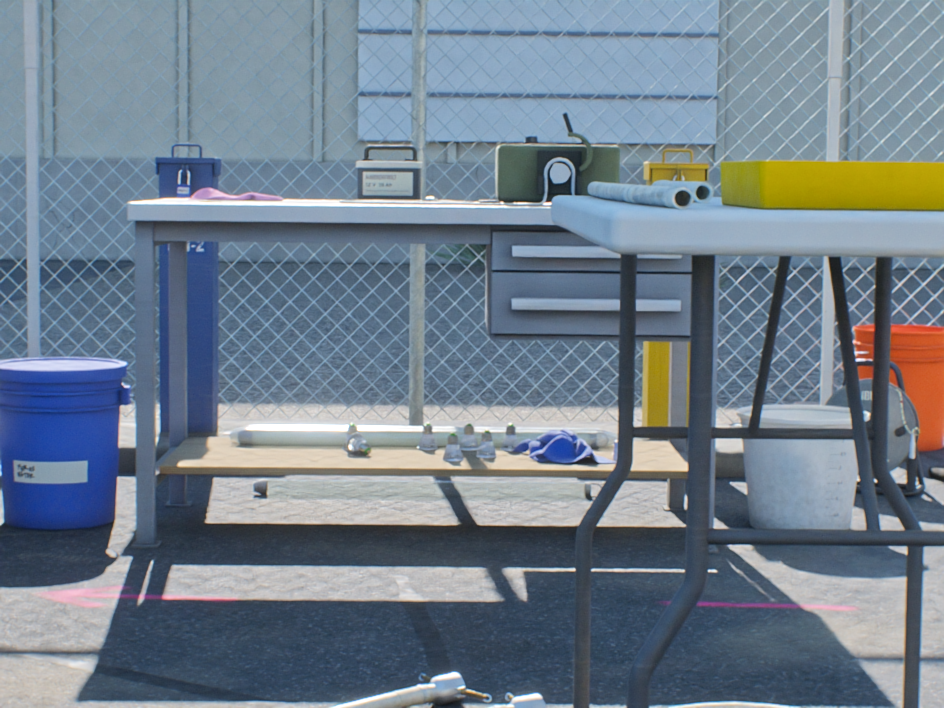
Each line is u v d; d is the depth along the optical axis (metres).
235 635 3.612
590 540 3.007
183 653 3.474
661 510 5.002
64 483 4.628
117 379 4.708
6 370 4.608
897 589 4.077
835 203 2.036
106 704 3.138
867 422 5.342
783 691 3.263
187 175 5.686
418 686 3.126
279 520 4.799
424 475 4.516
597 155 4.562
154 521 4.447
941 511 5.033
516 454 4.752
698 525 2.131
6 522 4.699
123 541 4.508
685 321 4.413
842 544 2.140
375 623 3.720
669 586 4.082
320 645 3.543
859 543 2.140
